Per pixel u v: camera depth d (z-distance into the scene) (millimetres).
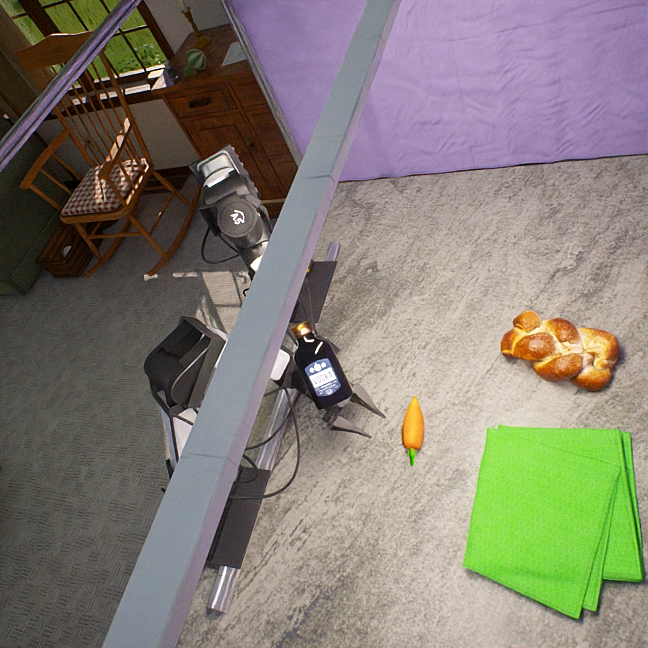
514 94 1344
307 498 1141
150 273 3016
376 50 582
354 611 986
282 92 1502
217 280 2947
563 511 941
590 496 941
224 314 2777
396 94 1422
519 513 964
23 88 3356
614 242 1258
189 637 1055
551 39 1215
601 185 1367
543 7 1164
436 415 1154
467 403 1147
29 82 3143
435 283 1359
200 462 351
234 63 2420
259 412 1308
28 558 2309
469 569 965
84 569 2190
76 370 2899
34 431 2737
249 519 1116
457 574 966
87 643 2008
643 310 1139
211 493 335
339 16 1292
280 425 1135
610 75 1249
